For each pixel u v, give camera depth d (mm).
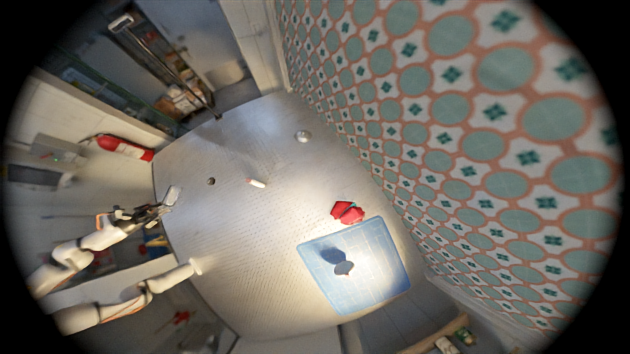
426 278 421
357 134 457
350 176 561
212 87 1786
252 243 492
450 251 276
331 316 386
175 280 312
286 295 423
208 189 550
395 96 217
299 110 661
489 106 84
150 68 1172
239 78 1850
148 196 1246
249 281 440
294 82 589
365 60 198
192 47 868
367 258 466
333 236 495
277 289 432
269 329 356
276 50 399
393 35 109
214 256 467
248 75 1872
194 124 1656
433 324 303
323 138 610
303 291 430
